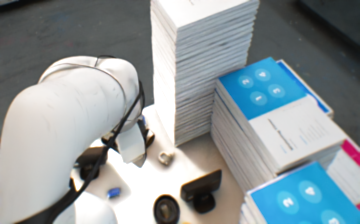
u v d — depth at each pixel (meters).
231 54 0.736
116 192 0.780
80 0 2.951
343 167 1.334
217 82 0.747
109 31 2.618
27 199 0.277
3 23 2.810
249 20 0.687
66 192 0.310
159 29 0.716
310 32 2.403
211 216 0.736
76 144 0.302
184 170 0.812
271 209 0.551
